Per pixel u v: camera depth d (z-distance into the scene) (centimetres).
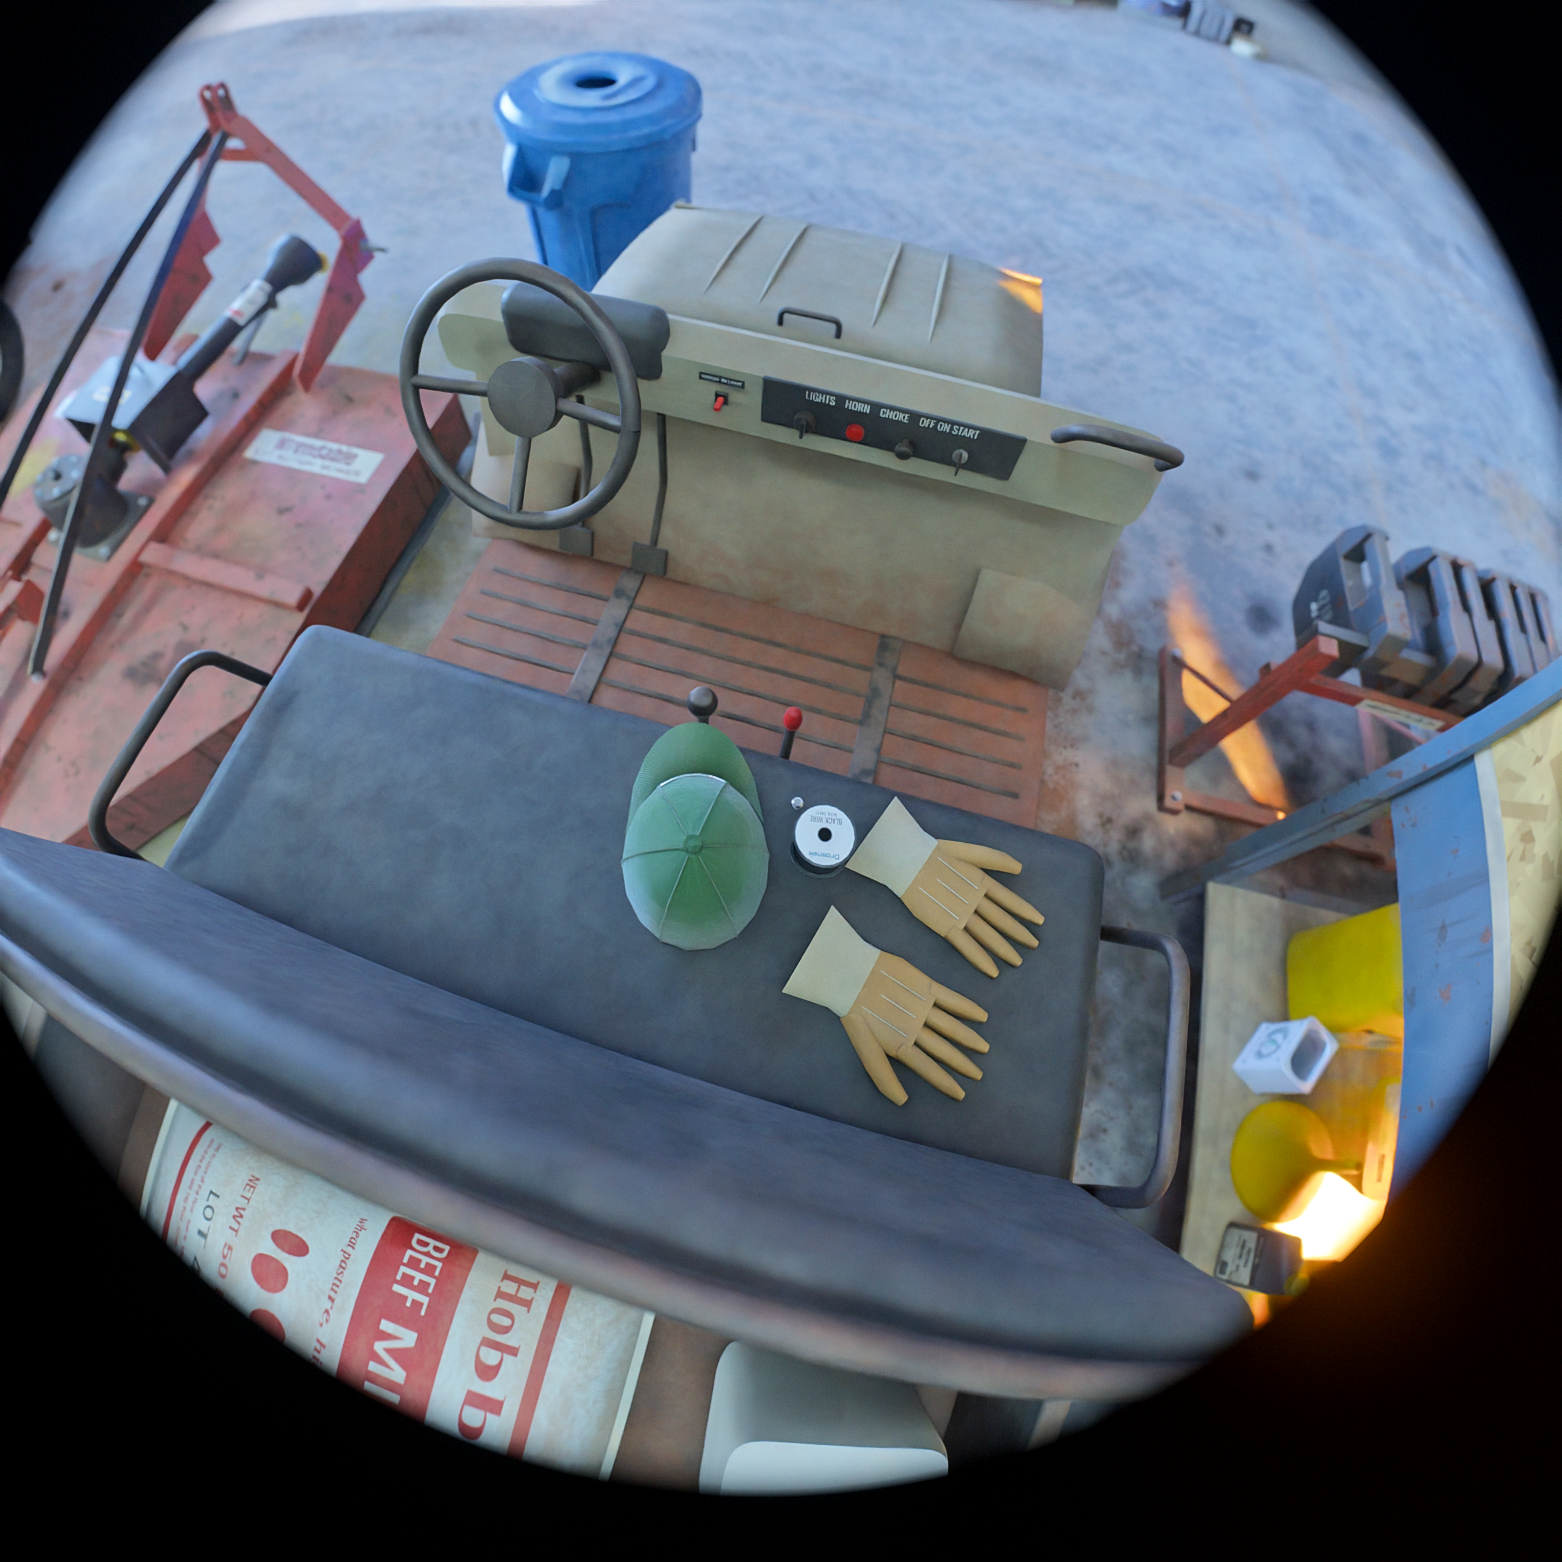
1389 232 323.4
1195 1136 118.1
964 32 403.4
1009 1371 33.8
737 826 80.0
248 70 367.1
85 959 44.7
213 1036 43.3
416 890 84.5
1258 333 264.2
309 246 207.7
